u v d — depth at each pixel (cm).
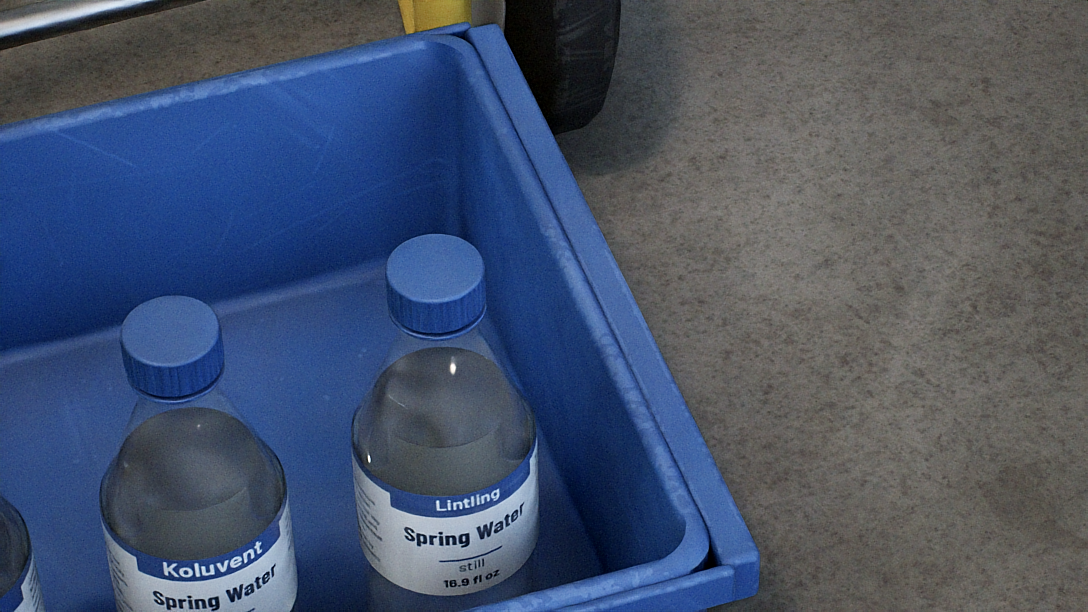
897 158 143.1
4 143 124.1
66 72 148.1
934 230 139.7
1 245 127.7
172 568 107.7
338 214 132.5
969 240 139.2
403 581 113.0
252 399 130.1
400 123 130.1
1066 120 144.8
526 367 128.4
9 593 106.6
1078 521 127.5
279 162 129.5
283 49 149.0
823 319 135.9
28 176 125.7
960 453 130.3
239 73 126.9
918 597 124.9
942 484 129.1
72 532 125.2
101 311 131.9
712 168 142.8
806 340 135.0
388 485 109.8
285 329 132.9
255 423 129.2
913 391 132.8
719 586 108.8
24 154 124.8
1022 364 133.8
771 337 135.2
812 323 135.7
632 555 117.9
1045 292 136.9
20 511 126.0
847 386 133.1
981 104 145.6
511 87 126.2
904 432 131.2
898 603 124.7
